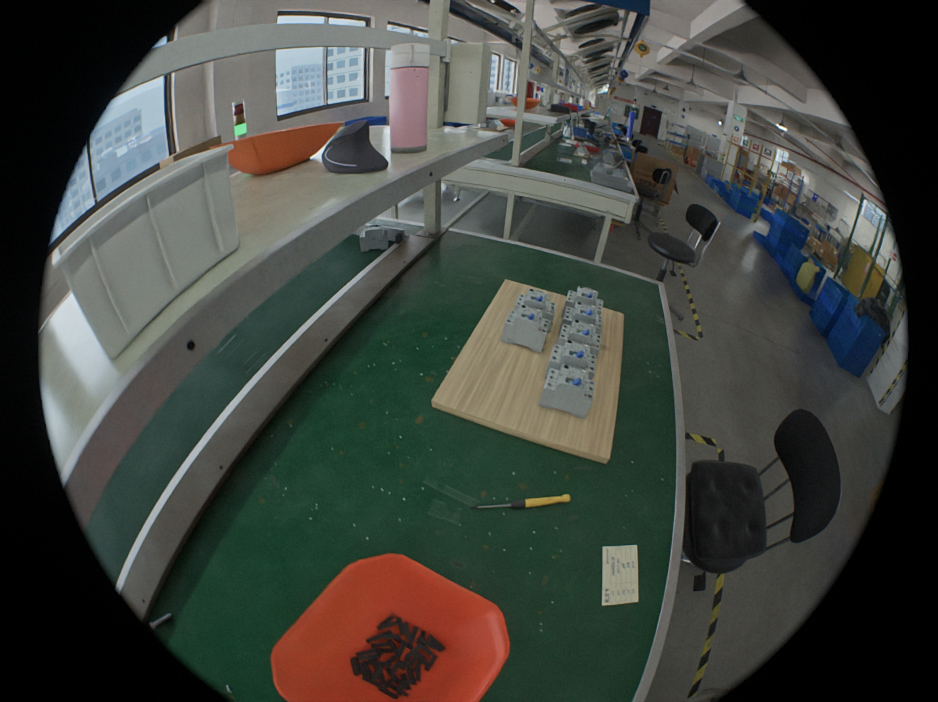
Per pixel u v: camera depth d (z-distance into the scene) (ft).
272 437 1.580
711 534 1.823
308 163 1.642
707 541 1.791
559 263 3.093
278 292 2.547
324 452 1.563
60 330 0.501
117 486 1.036
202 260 0.705
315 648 0.759
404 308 2.453
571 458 1.632
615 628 0.961
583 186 5.614
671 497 1.437
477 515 1.396
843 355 5.742
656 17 9.679
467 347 2.106
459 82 2.371
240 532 1.153
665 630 0.899
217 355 1.971
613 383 1.945
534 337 2.047
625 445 1.689
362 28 1.221
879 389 4.609
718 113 35.156
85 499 0.251
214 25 4.247
